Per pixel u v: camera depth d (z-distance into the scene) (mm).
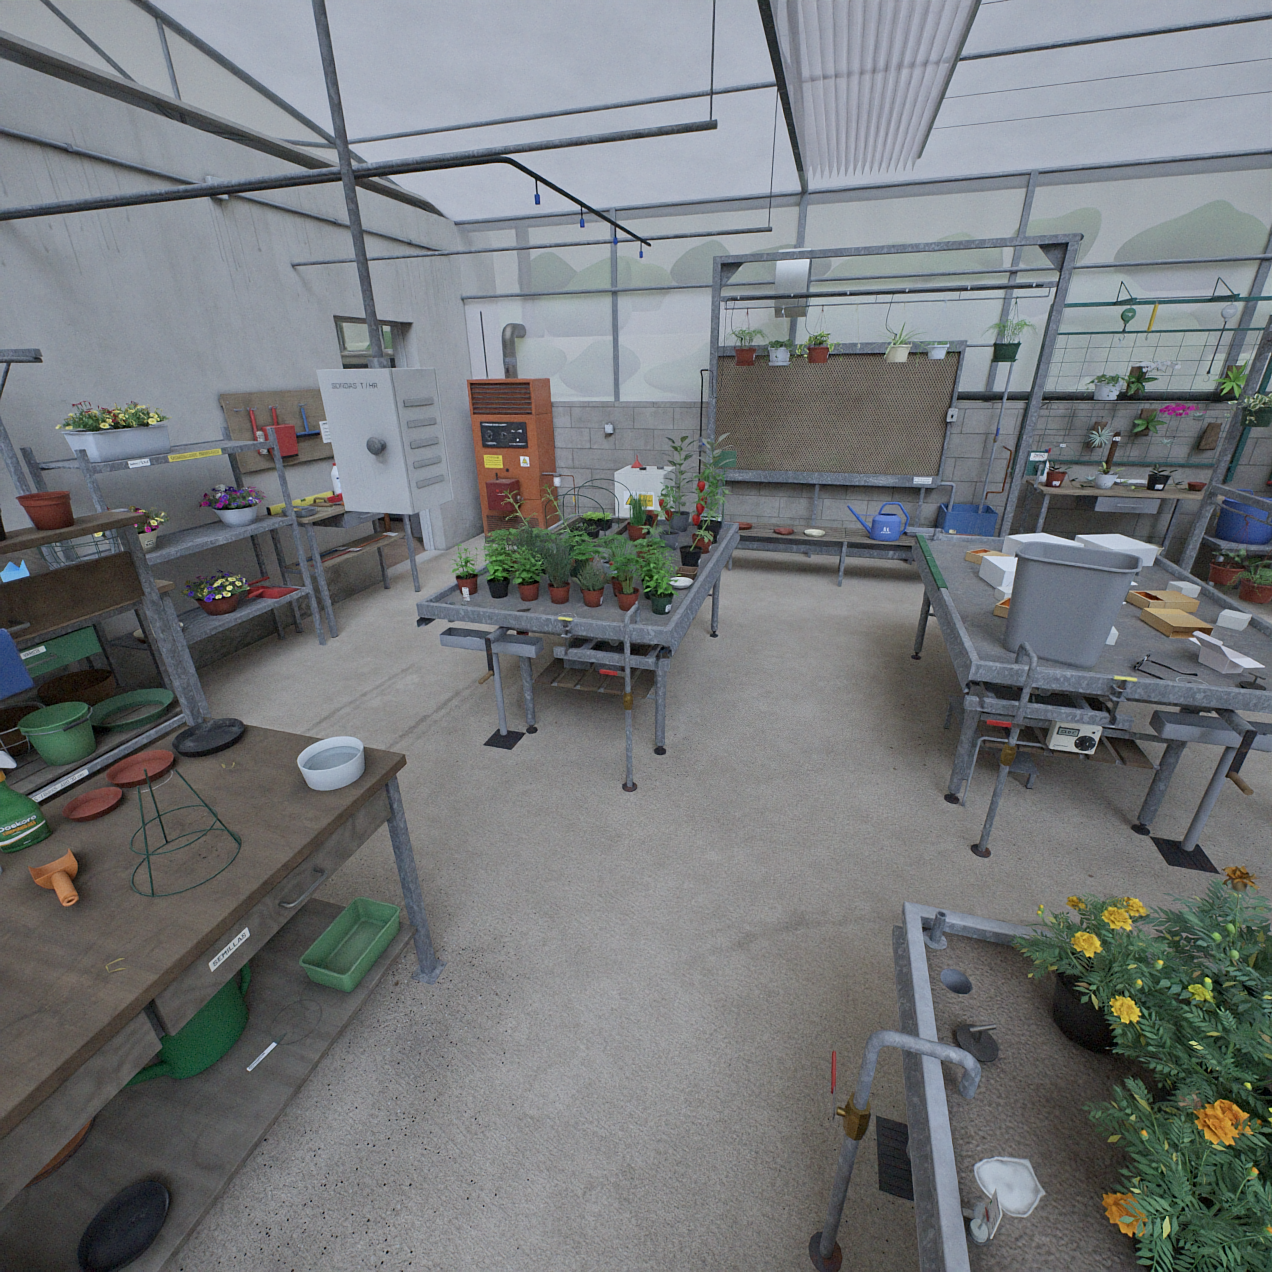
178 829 1370
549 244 3688
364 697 3547
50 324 2981
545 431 6109
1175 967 985
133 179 3252
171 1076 1430
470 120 4251
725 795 2698
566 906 2156
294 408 4336
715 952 1980
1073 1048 1084
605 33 3385
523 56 3591
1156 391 4781
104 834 1358
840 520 5841
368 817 1530
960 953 1260
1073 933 1138
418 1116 1558
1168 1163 764
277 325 4172
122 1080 1012
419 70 3757
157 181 3364
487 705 3443
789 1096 1589
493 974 1919
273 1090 1412
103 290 3177
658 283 5583
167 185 3415
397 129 4404
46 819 1406
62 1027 959
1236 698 1976
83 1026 960
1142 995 1010
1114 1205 760
